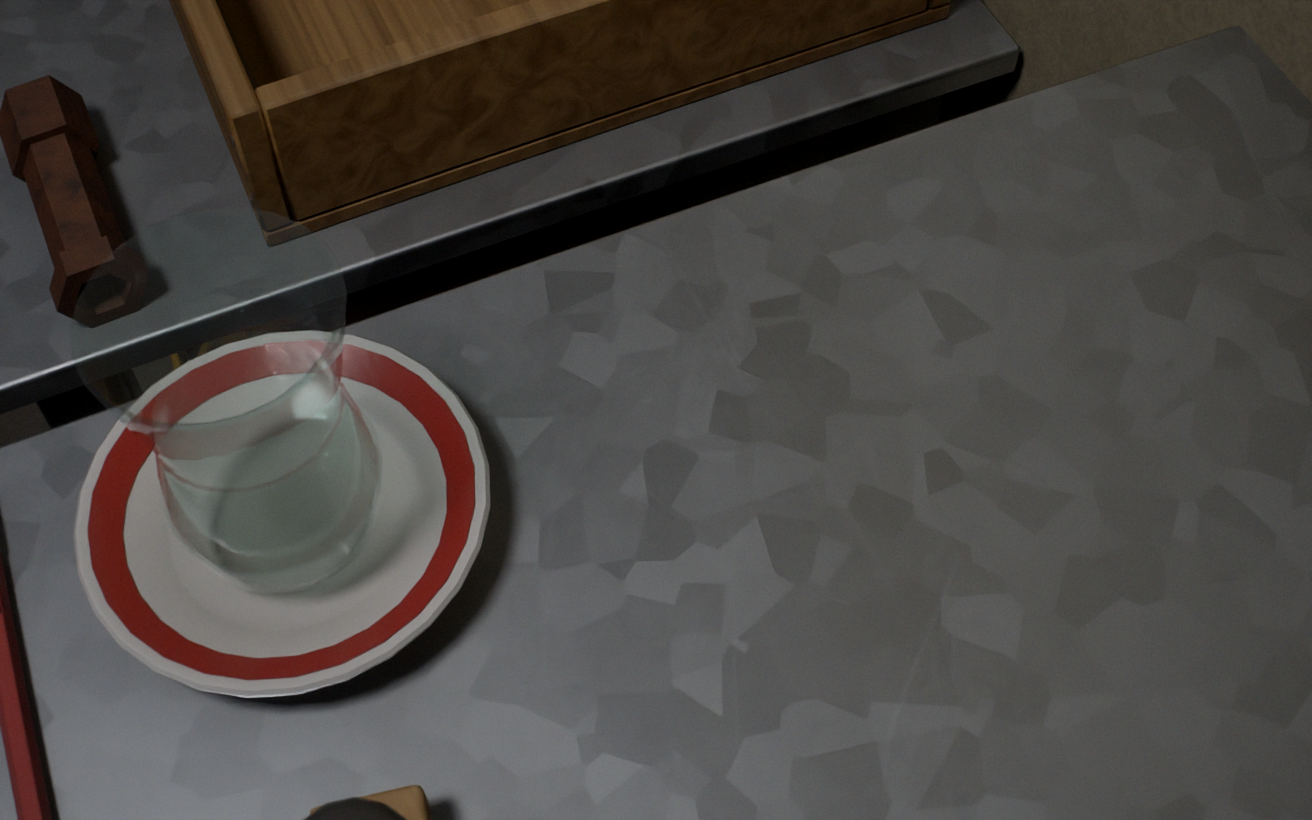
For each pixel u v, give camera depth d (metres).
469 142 0.575
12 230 0.576
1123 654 0.372
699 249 0.443
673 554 0.387
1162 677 0.369
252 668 0.353
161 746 0.357
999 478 0.400
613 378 0.417
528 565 0.385
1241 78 0.485
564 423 0.409
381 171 0.566
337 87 0.524
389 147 0.558
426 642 0.373
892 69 0.626
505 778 0.354
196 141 0.601
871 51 0.632
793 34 0.608
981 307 0.432
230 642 0.362
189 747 0.357
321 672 0.350
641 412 0.411
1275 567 0.386
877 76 0.623
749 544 0.389
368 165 0.560
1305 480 0.400
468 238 0.580
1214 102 0.478
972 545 0.389
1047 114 0.474
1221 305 0.433
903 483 0.399
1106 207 0.453
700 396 0.414
